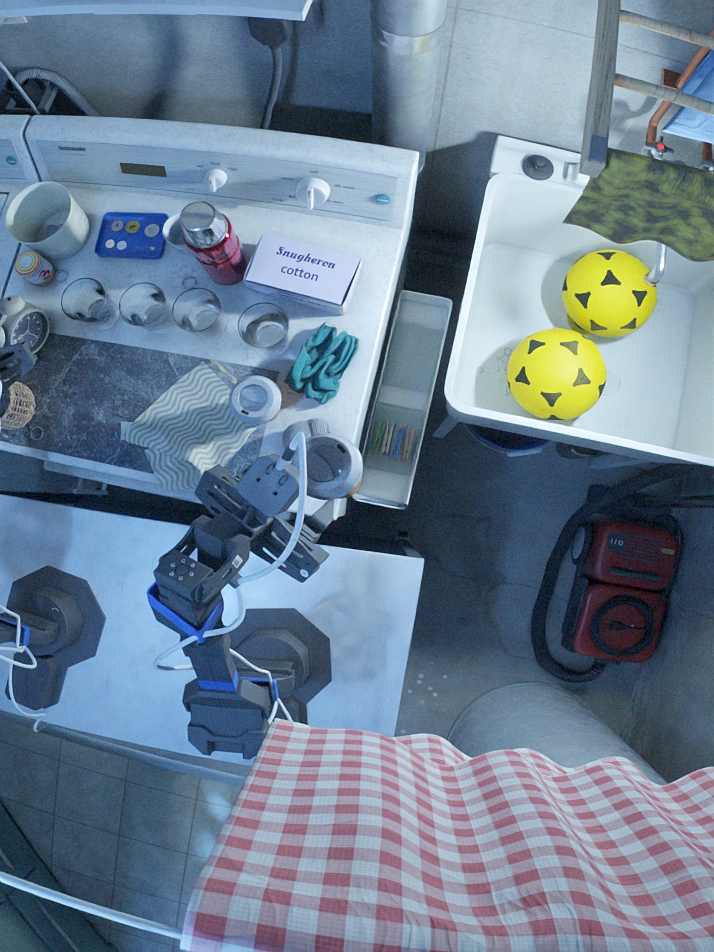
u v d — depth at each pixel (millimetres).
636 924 271
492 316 1579
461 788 450
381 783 396
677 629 1888
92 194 1218
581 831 393
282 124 1401
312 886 272
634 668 2079
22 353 928
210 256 1045
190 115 1403
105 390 1196
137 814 2051
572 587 2051
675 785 491
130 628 1306
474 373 1572
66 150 1118
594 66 566
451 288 2141
